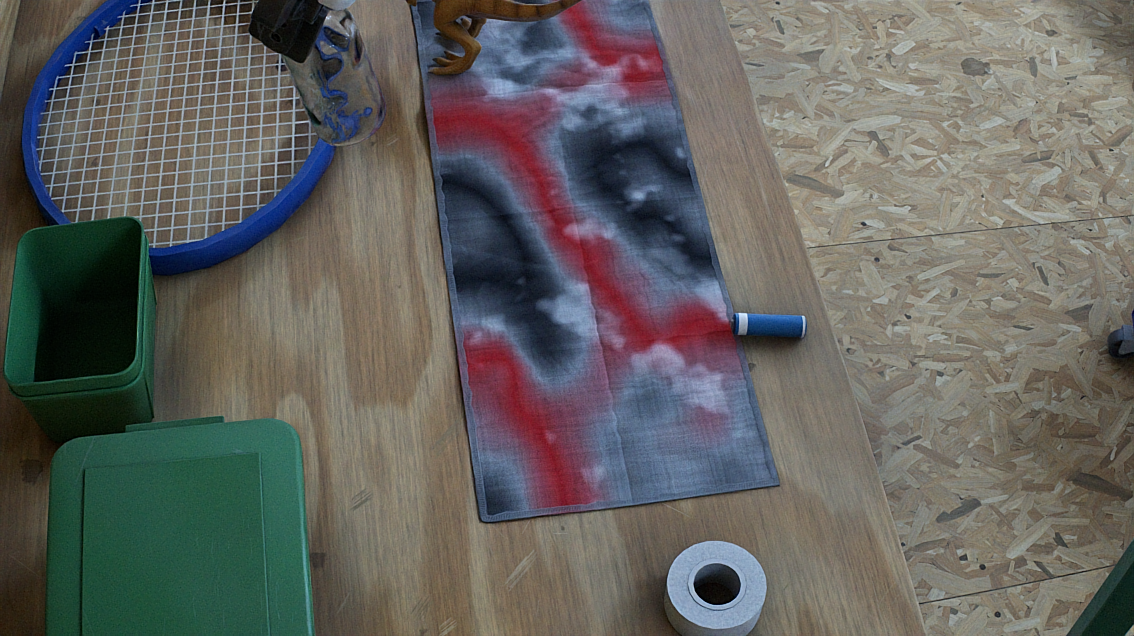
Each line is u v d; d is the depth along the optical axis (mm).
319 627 816
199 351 938
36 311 905
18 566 830
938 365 1965
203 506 755
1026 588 1747
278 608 720
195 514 752
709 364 939
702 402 922
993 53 2384
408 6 1160
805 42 2379
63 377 916
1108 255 2103
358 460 889
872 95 2303
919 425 1902
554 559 850
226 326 951
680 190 1035
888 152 2222
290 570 735
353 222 1011
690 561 824
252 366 931
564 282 980
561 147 1059
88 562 730
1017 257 2094
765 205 1031
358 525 860
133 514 750
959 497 1832
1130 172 2218
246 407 911
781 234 1014
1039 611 1726
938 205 2154
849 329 2001
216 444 782
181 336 945
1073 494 1835
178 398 914
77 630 705
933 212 2145
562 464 890
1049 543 1788
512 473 885
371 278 980
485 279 980
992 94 2318
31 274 906
